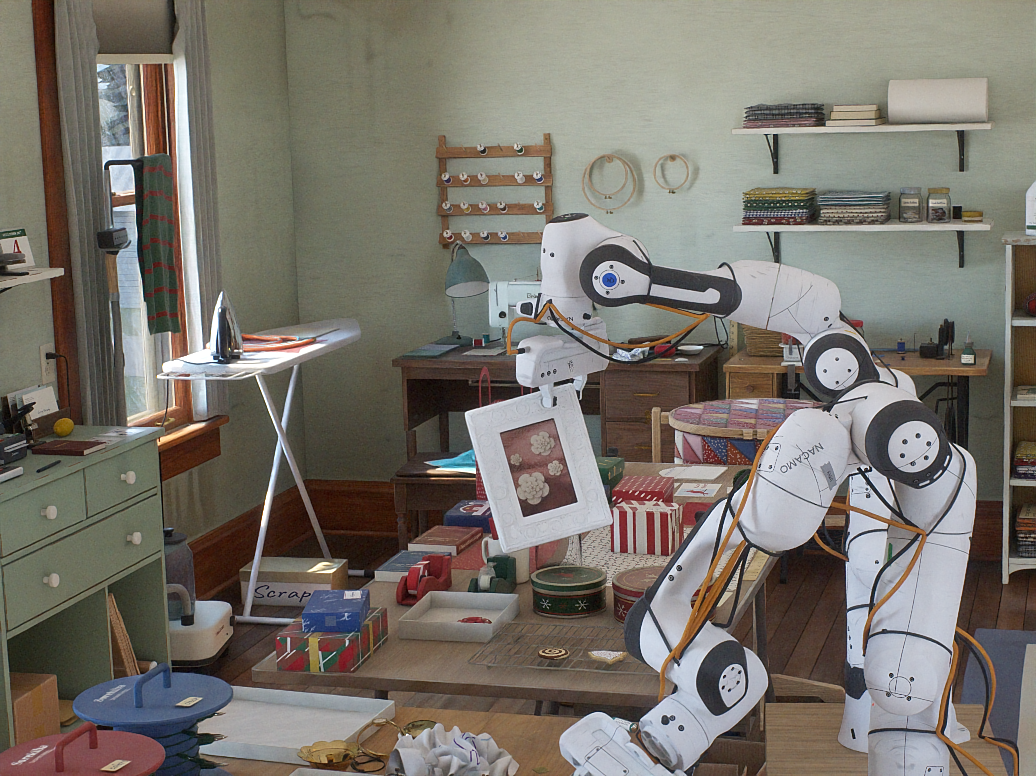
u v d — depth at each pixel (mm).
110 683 2867
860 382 2615
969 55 6572
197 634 5644
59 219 5642
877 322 6807
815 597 6407
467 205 7095
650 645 2604
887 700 2536
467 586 3847
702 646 2555
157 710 2737
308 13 7211
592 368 3319
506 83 7042
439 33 7082
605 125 6965
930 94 6429
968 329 6723
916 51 6619
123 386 5606
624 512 4057
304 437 7495
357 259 7316
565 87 6983
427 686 3252
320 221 7332
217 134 6703
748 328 6638
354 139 7241
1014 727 5088
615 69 6921
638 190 6970
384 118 7194
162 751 2569
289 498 7315
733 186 6871
